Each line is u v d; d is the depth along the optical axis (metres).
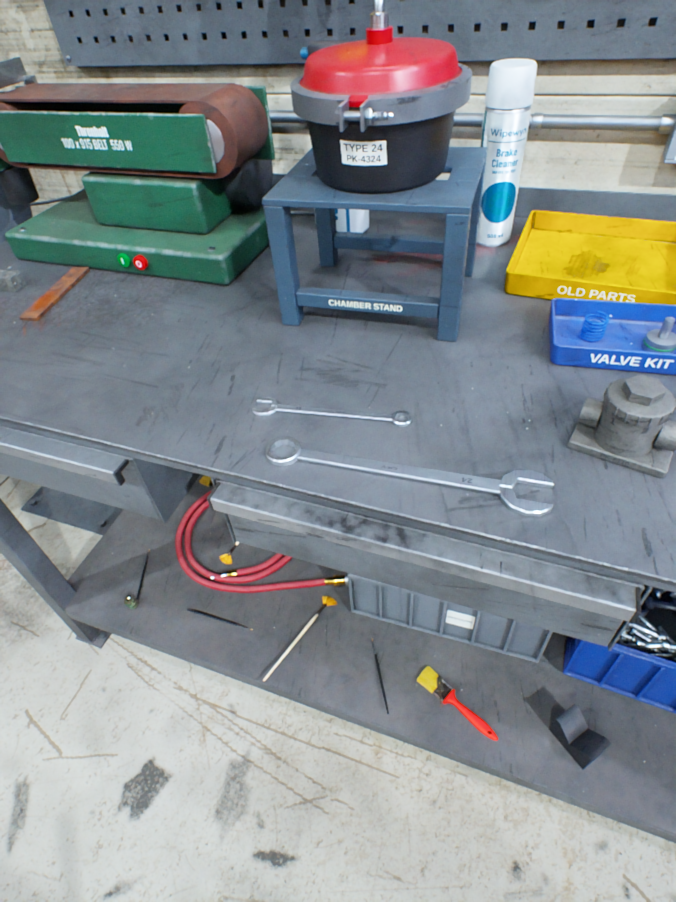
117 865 1.058
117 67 1.014
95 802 1.138
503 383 0.621
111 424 0.619
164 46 0.936
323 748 1.180
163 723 1.242
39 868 1.064
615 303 0.672
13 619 1.462
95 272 0.904
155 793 1.142
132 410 0.634
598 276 0.768
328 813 1.094
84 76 1.050
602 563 0.447
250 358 0.693
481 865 1.018
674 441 0.490
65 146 0.832
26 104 0.855
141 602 1.267
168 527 1.420
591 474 0.515
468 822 1.067
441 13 0.771
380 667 1.118
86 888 1.036
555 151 0.861
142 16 0.915
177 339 0.737
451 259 0.610
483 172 0.698
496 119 0.742
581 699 1.045
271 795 1.124
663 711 1.020
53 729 1.250
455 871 1.014
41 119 0.815
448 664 1.112
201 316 0.776
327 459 0.546
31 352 0.741
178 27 0.907
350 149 0.574
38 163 0.897
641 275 0.762
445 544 0.544
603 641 0.575
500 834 1.049
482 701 1.056
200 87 0.776
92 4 0.930
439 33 0.788
